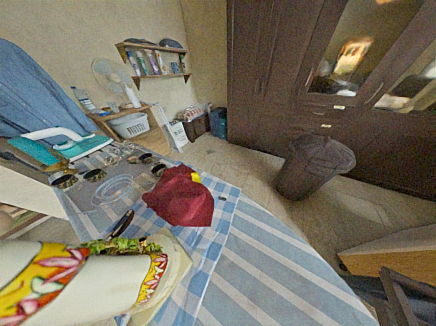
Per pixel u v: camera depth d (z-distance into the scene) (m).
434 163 1.013
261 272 0.216
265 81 1.243
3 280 0.053
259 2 0.899
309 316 0.174
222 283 0.206
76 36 0.954
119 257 0.122
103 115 1.059
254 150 2.054
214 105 2.458
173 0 1.487
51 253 0.069
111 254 0.127
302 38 0.914
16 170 0.548
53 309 0.075
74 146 0.520
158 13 1.397
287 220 1.102
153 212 0.315
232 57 1.251
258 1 0.898
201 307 0.184
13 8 0.713
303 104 1.208
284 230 0.273
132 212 0.304
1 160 0.526
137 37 1.306
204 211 0.311
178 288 0.201
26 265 0.059
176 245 0.224
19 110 0.699
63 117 0.848
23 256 0.059
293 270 0.217
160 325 0.170
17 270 0.056
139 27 1.290
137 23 1.263
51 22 0.838
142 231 0.277
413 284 0.225
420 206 1.163
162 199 0.326
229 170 1.668
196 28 1.685
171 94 1.951
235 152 2.017
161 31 1.495
